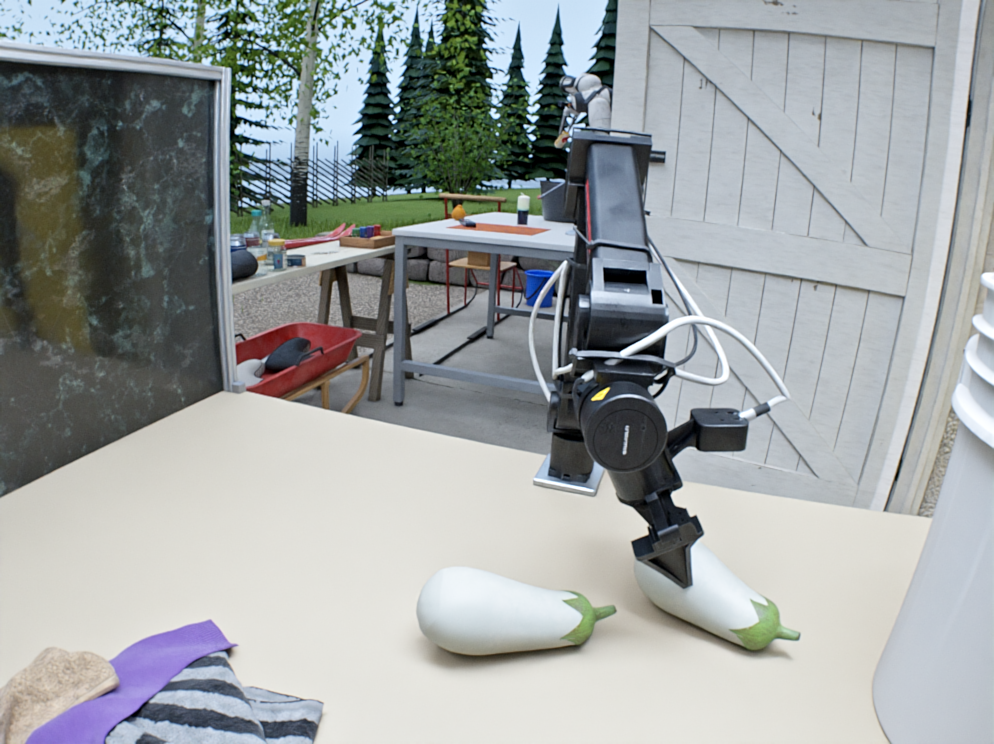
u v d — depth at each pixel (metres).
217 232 0.984
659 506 0.507
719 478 2.075
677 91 1.866
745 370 1.952
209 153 0.938
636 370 0.481
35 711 0.341
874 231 1.649
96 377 0.792
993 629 0.309
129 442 0.841
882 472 1.780
